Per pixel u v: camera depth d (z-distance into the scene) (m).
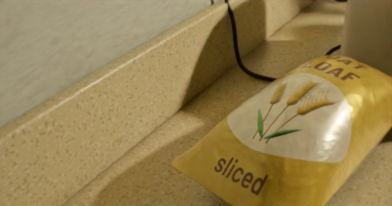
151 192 0.381
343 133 0.309
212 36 0.516
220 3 0.527
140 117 0.437
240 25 0.571
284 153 0.296
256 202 0.289
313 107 0.317
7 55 0.307
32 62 0.328
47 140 0.338
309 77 0.349
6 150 0.306
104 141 0.399
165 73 0.454
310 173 0.287
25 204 0.335
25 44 0.318
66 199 0.375
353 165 0.317
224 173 0.313
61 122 0.347
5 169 0.309
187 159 0.338
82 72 0.378
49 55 0.341
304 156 0.292
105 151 0.404
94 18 0.372
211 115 0.484
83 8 0.358
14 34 0.307
